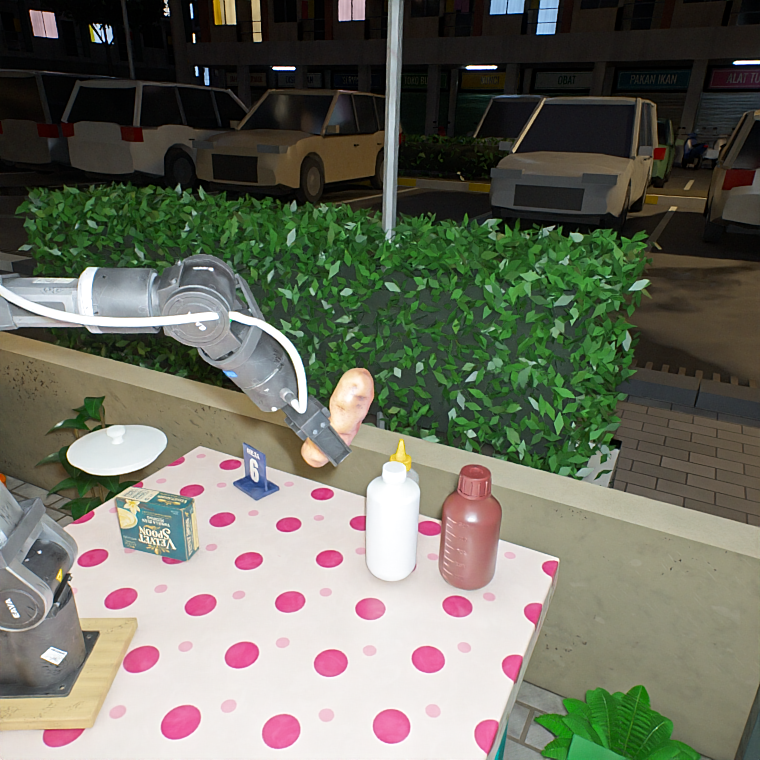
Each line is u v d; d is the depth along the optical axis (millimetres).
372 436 1676
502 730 713
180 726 664
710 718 1423
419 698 702
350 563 908
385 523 823
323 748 645
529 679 1624
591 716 1296
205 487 1082
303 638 776
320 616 811
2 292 505
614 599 1430
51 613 653
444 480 1533
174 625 791
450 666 744
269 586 860
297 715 678
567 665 1554
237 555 918
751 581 1274
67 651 686
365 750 644
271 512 1019
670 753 1157
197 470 1132
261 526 983
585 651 1515
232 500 1047
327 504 1044
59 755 633
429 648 768
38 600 626
